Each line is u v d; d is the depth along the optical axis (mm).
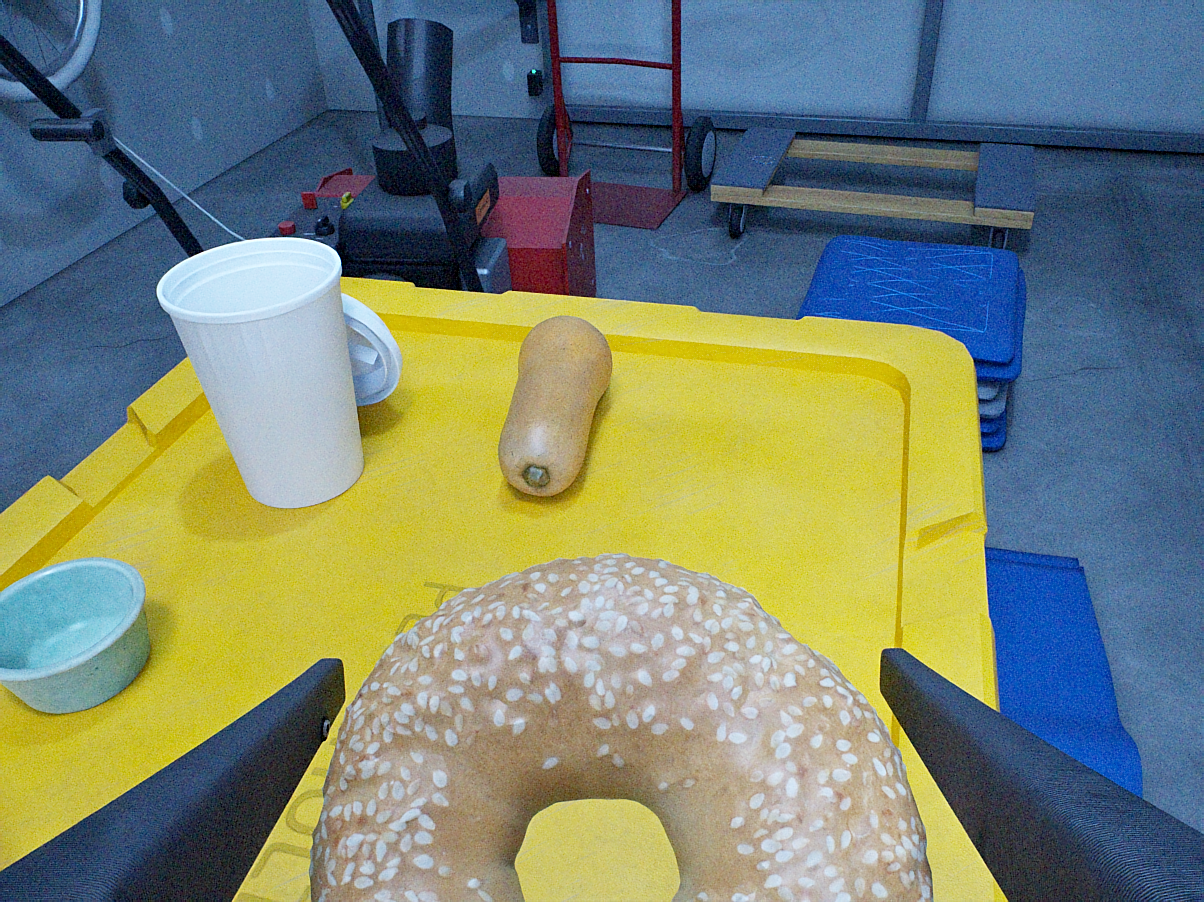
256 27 3113
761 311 2170
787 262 2368
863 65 2978
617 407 613
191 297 509
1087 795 96
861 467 551
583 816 377
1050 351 1984
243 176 3015
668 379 635
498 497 541
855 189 2735
